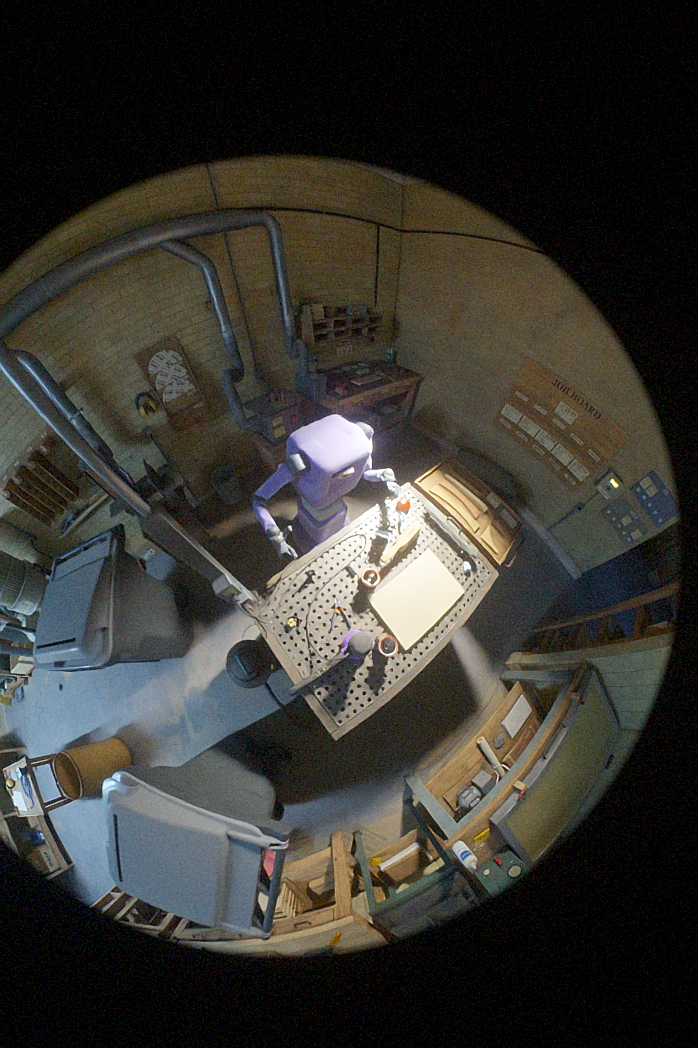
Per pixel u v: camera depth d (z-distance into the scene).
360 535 1.113
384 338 1.901
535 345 0.706
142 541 2.109
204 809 0.500
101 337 0.772
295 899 0.501
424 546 1.033
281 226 0.593
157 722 1.532
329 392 1.758
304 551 2.002
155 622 1.333
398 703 1.388
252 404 1.749
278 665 1.668
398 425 2.690
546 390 0.878
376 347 1.984
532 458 1.401
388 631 0.893
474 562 0.946
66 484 1.253
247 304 1.103
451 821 0.495
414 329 1.602
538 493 1.516
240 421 1.780
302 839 0.952
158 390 1.295
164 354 1.125
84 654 0.741
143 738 1.462
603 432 0.563
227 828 0.444
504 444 1.636
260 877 0.353
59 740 1.410
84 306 0.541
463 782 0.819
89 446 0.213
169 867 0.302
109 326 0.747
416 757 1.156
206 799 0.554
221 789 0.695
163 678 1.715
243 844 0.409
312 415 2.472
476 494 1.191
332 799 1.112
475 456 1.890
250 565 2.086
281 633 0.963
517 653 1.236
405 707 1.363
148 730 1.498
